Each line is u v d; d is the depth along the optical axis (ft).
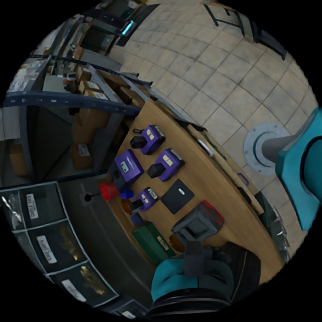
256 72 2.484
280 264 0.537
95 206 2.017
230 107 3.270
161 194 1.575
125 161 1.722
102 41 6.698
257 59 2.302
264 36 1.480
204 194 1.211
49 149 2.079
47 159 1.916
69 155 2.368
